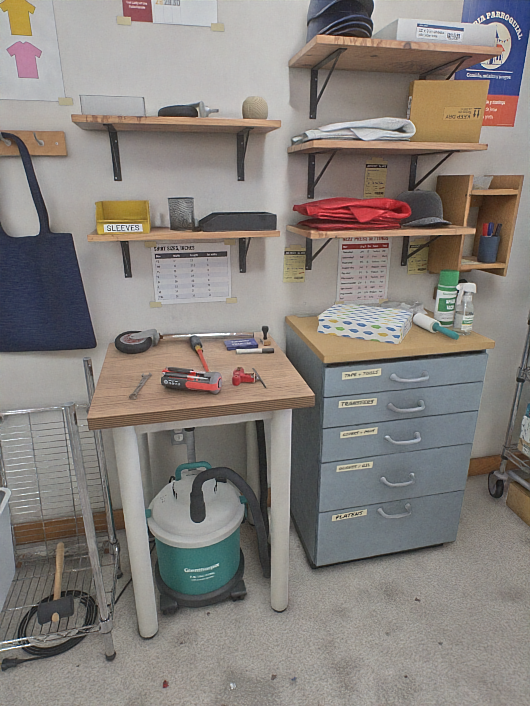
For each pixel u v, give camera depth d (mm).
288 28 1466
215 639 1473
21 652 1433
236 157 1561
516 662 1401
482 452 2273
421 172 1723
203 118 1311
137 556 1351
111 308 1638
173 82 1446
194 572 1488
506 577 1702
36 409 1690
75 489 1847
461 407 1557
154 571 1626
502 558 1788
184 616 1551
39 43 1336
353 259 1778
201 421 1270
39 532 1856
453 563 1765
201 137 1517
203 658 1414
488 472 2304
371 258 1793
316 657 1417
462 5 1559
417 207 1561
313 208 1444
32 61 1347
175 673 1371
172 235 1400
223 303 1724
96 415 1138
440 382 1502
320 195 1668
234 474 1391
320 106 1566
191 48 1426
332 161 1637
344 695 1312
